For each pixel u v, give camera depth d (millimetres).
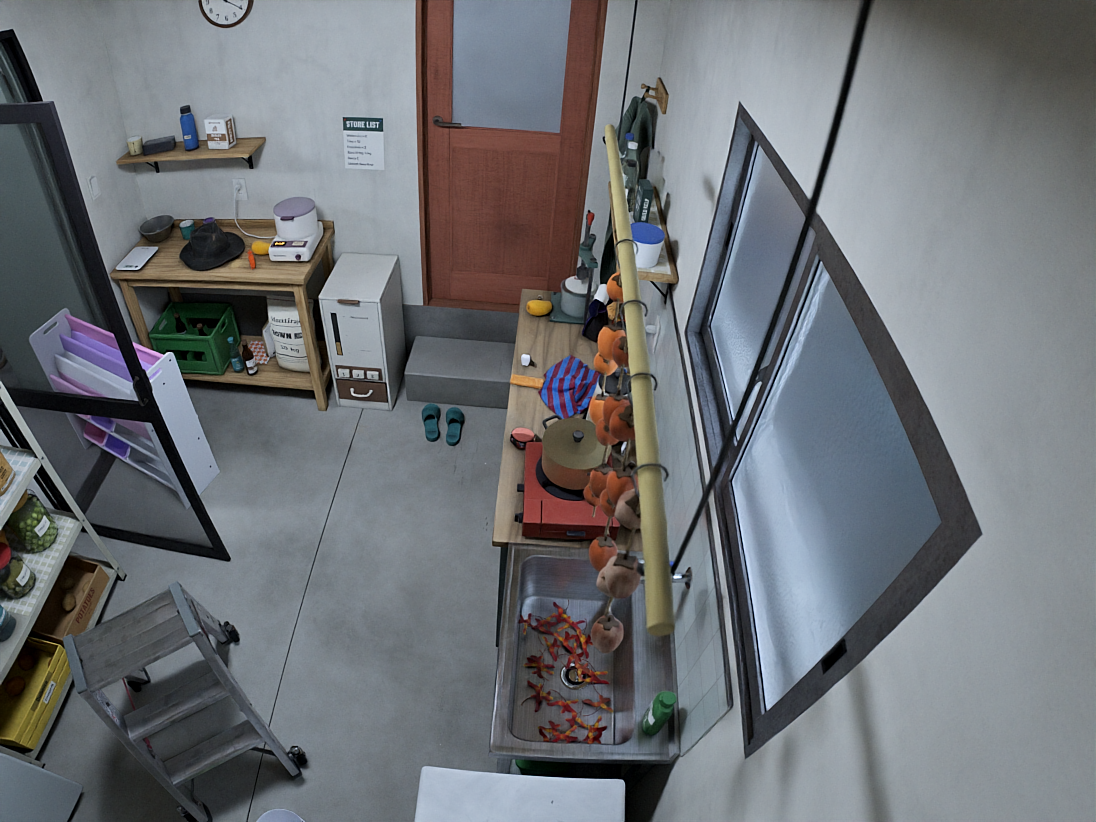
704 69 1682
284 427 3221
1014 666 411
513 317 3386
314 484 2973
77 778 1831
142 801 1816
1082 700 344
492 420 3354
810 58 925
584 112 2657
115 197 2698
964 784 436
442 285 3350
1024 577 420
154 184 2881
